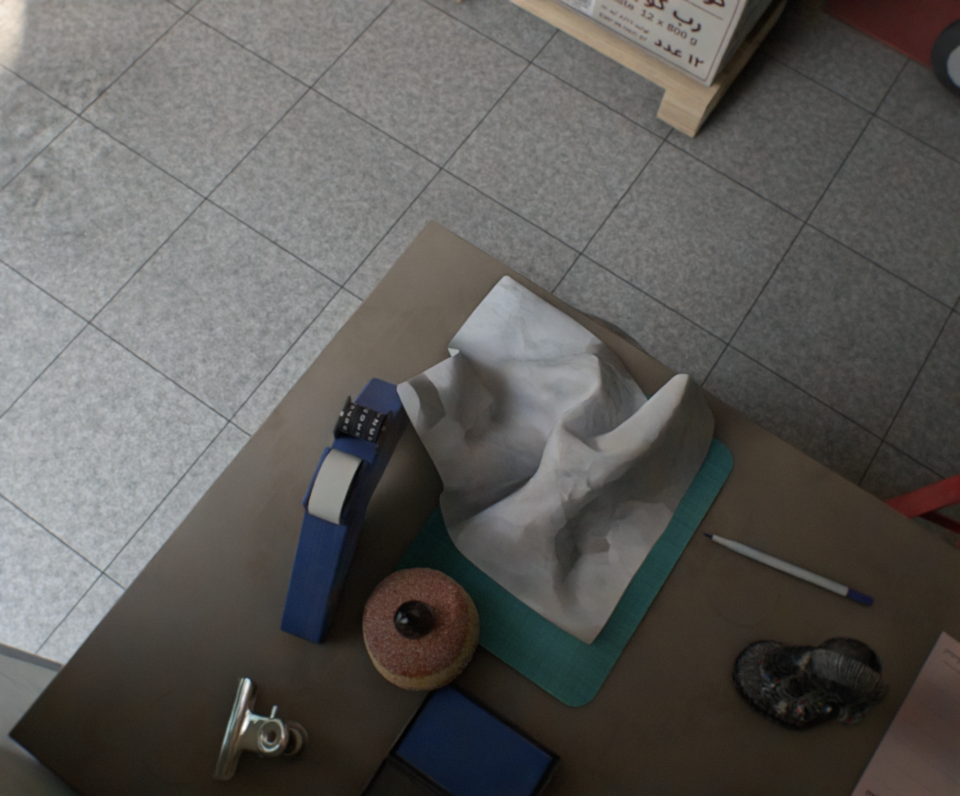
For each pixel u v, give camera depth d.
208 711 0.756
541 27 1.969
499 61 1.932
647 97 1.919
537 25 1.971
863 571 0.825
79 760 0.738
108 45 1.896
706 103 1.799
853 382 1.716
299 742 0.750
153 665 0.767
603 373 0.845
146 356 1.662
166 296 1.705
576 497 0.774
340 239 1.765
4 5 1.919
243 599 0.789
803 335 1.744
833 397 1.703
